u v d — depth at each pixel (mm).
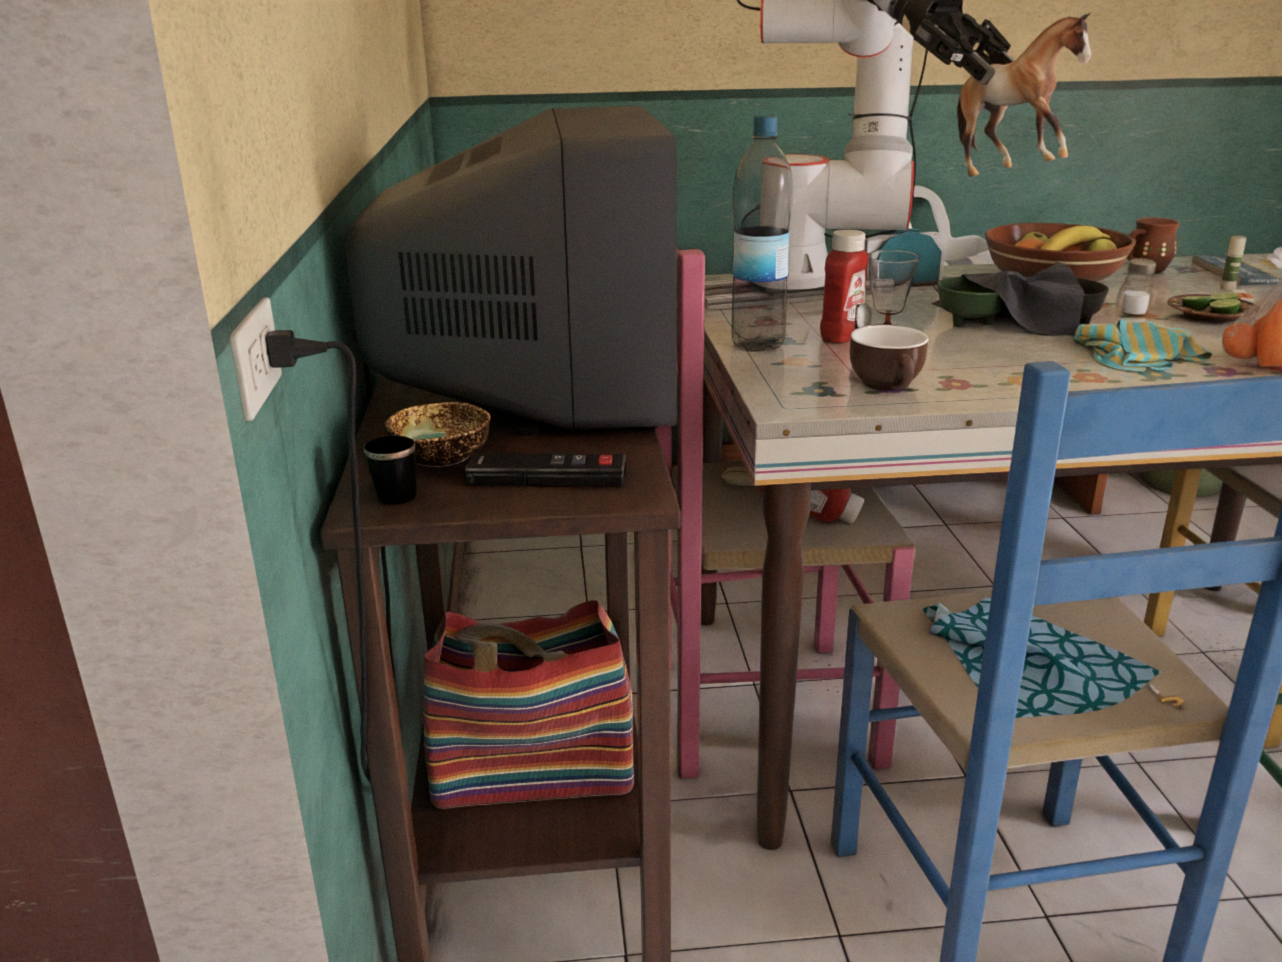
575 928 1583
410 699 1648
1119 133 2714
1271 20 2636
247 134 876
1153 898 1619
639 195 1104
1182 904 1397
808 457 1393
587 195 1098
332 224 1224
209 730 885
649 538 1068
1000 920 1587
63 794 1076
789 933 1569
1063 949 1537
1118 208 2795
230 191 818
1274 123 2743
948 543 2668
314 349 877
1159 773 1876
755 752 1944
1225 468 1978
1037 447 1044
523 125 1326
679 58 2535
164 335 747
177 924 967
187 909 961
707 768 1906
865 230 2752
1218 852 1332
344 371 1248
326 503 1107
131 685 860
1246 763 1275
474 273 1151
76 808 1084
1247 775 1284
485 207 1118
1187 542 2654
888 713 1612
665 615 1107
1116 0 2580
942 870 1677
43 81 673
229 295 800
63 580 816
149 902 953
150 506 798
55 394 756
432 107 2526
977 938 1322
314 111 1156
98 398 761
